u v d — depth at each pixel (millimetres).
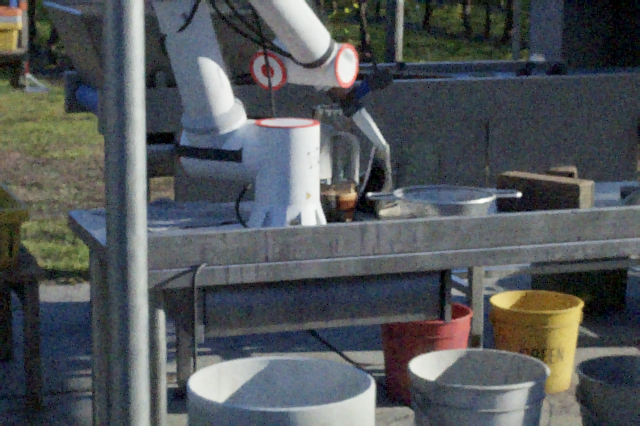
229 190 4863
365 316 2938
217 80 2871
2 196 5057
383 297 2943
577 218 2966
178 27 2800
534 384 3192
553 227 2953
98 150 10126
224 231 2748
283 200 2871
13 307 6046
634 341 5631
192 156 2948
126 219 2307
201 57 2836
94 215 3213
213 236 2743
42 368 5248
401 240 2858
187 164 2966
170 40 2823
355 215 3179
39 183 8852
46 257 6901
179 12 2784
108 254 2329
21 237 7324
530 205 3269
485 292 6350
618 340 5635
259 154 2876
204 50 2833
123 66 2268
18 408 4819
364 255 2841
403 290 2953
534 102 5144
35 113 11951
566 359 4999
